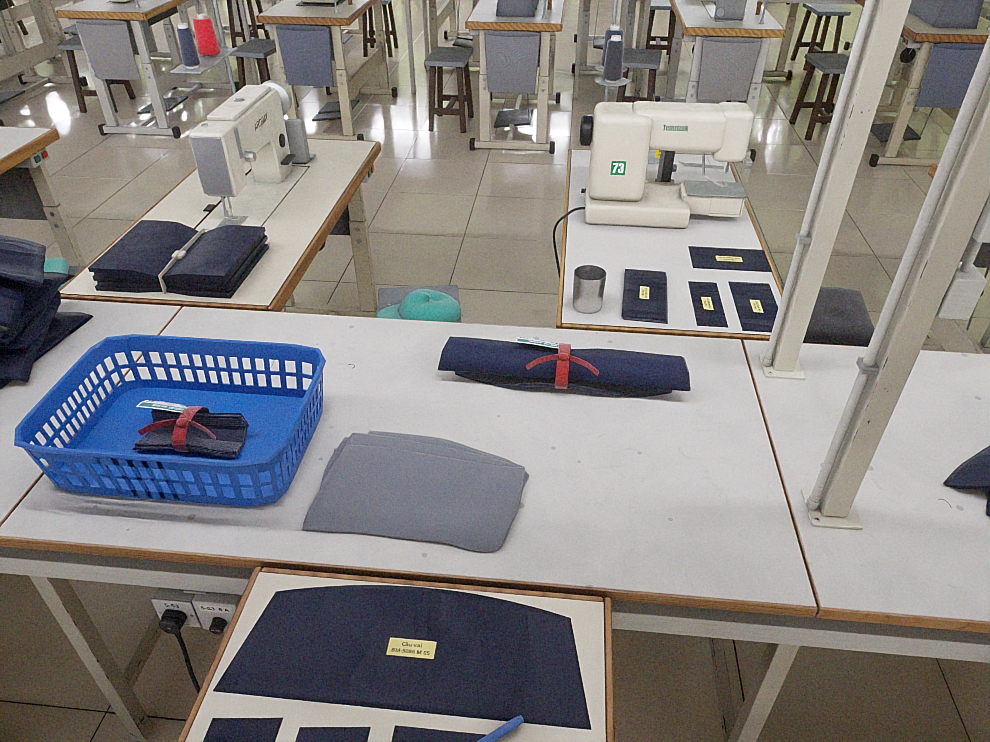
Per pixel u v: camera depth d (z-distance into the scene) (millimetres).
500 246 3553
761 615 1126
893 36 1116
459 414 1409
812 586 1104
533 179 4208
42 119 5003
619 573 1115
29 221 3753
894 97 5066
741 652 1833
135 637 1861
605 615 1058
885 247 3559
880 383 1029
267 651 1007
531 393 1461
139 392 1455
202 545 1155
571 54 6409
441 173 4274
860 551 1150
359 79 4712
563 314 1693
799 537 1175
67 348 1579
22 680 1767
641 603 1143
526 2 4135
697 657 1822
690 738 1662
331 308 2987
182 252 1812
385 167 4344
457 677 978
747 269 1859
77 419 1331
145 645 1644
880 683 1769
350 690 963
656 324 1661
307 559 1134
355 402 1437
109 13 4257
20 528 1181
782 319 1455
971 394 1463
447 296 2252
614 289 1783
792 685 1764
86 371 1357
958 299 932
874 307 3123
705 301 1737
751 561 1134
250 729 921
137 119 5009
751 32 3976
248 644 1015
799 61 6252
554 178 4221
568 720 931
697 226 2058
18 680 1767
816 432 1372
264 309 1713
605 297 1753
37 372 1510
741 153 1944
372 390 1467
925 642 1097
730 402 1441
